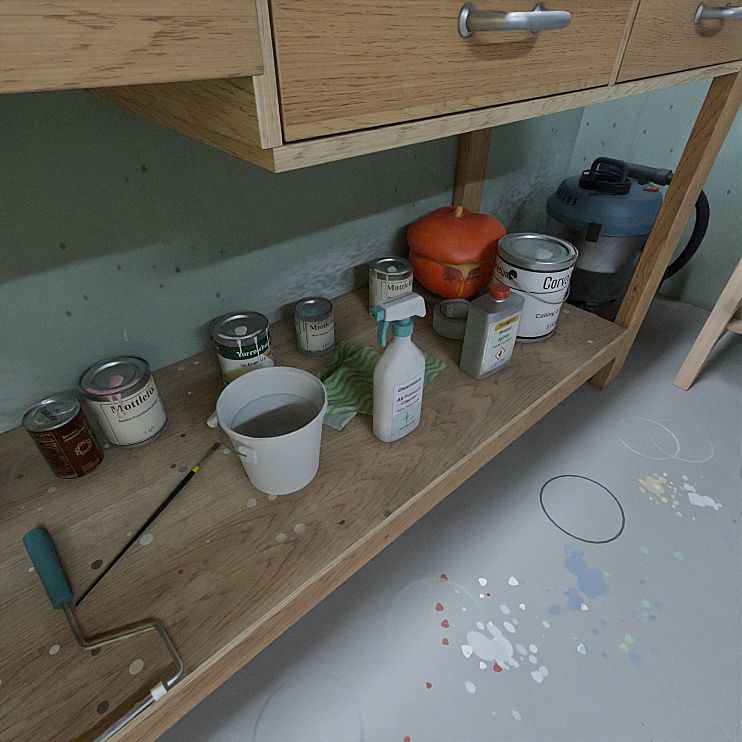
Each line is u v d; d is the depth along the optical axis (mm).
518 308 902
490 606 797
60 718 505
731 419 1166
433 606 795
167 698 530
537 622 778
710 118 849
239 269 998
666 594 818
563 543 892
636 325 1154
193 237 898
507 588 822
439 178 1284
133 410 761
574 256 989
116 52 226
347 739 653
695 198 972
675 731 667
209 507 712
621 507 957
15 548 657
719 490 995
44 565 608
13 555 649
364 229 1186
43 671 539
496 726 667
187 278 929
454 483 825
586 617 785
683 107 1406
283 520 695
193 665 544
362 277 1266
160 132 776
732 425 1149
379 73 329
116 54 226
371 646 745
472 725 667
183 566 638
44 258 752
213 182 873
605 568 854
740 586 832
